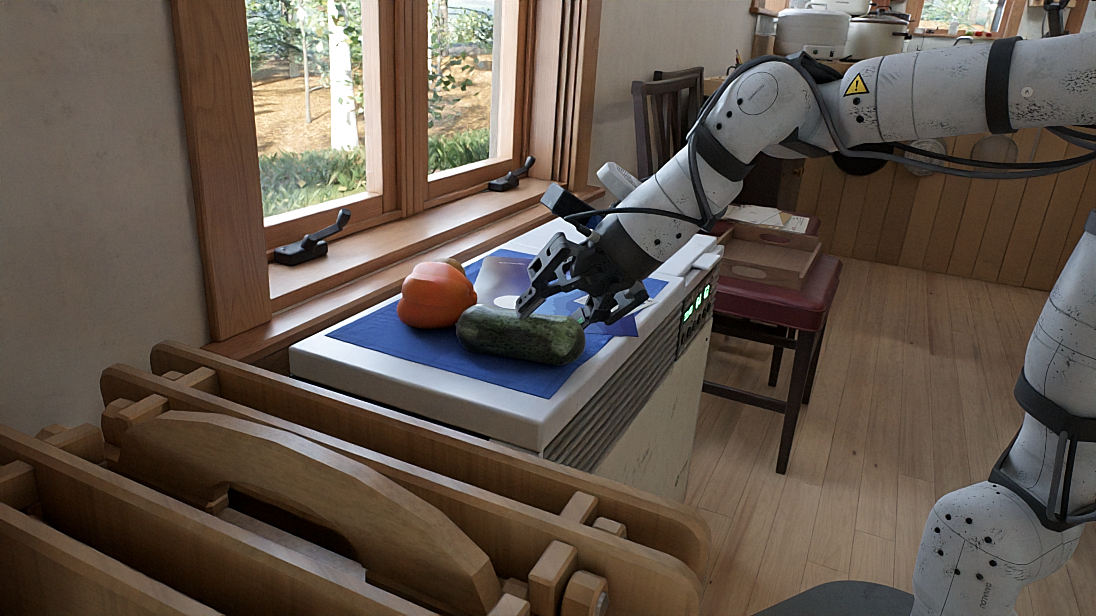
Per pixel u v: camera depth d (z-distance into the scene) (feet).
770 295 5.514
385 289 3.654
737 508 5.467
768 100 2.031
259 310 3.093
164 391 1.788
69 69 2.242
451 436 1.658
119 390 1.868
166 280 2.713
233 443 1.452
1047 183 10.486
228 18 2.651
